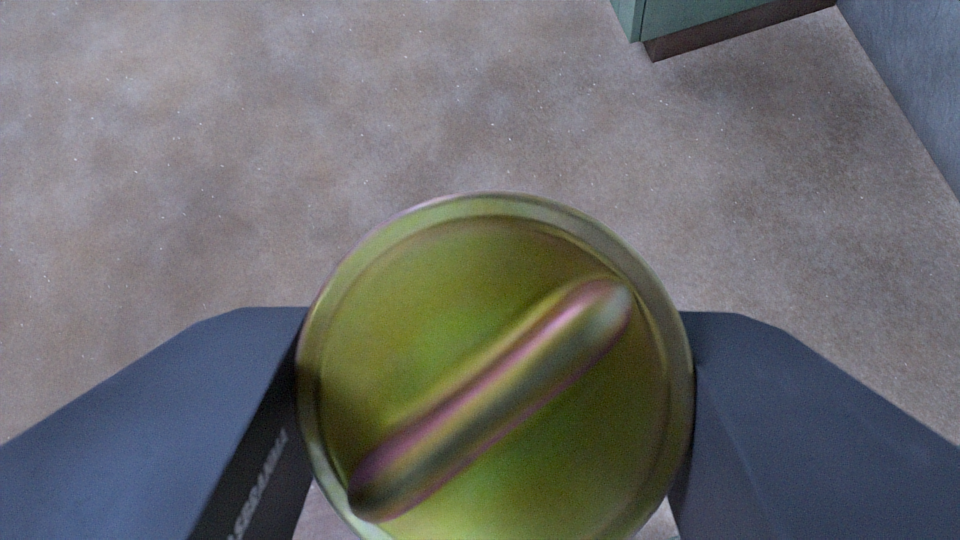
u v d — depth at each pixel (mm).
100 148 1402
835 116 1266
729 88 1308
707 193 1237
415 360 85
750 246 1194
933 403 1076
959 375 1087
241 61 1445
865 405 80
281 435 86
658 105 1310
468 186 1289
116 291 1284
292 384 92
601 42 1373
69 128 1427
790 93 1291
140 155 1386
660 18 1220
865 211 1196
